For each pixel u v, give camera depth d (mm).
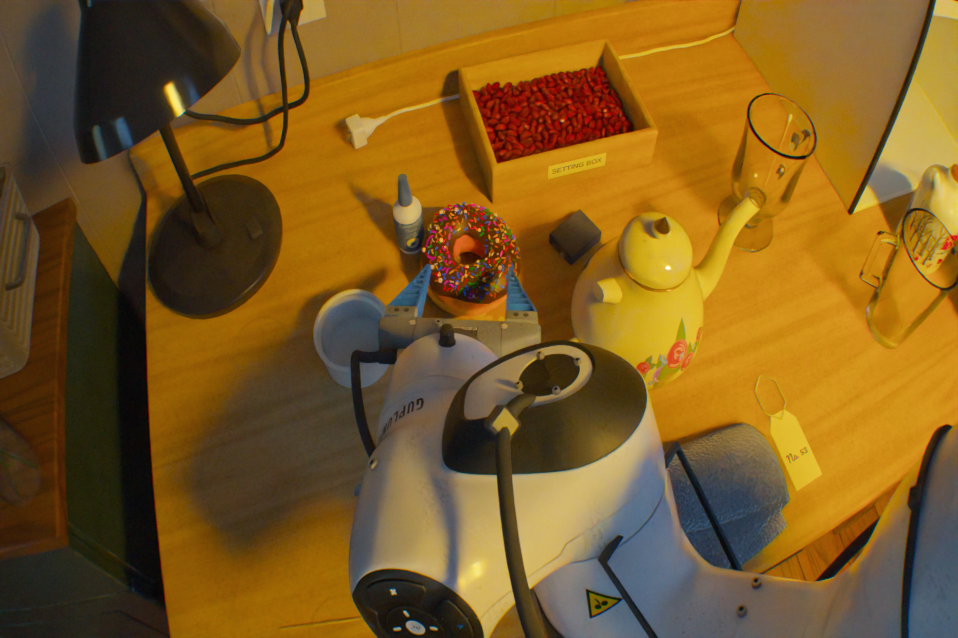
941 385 609
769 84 822
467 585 296
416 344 441
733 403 616
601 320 567
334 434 614
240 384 640
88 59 342
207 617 533
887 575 196
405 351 446
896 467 571
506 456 297
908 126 794
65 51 591
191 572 552
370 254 708
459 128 790
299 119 772
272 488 590
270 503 583
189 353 658
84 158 367
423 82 794
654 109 801
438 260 644
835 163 725
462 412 339
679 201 732
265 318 675
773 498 531
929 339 638
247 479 594
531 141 742
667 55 851
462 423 331
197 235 681
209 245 688
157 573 766
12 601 640
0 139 621
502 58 804
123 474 745
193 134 729
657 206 729
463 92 766
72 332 683
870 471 573
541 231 716
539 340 510
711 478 539
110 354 791
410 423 373
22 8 520
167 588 543
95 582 651
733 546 540
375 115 806
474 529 306
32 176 685
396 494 328
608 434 307
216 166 771
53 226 698
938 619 161
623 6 807
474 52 784
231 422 621
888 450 581
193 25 366
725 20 859
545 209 730
